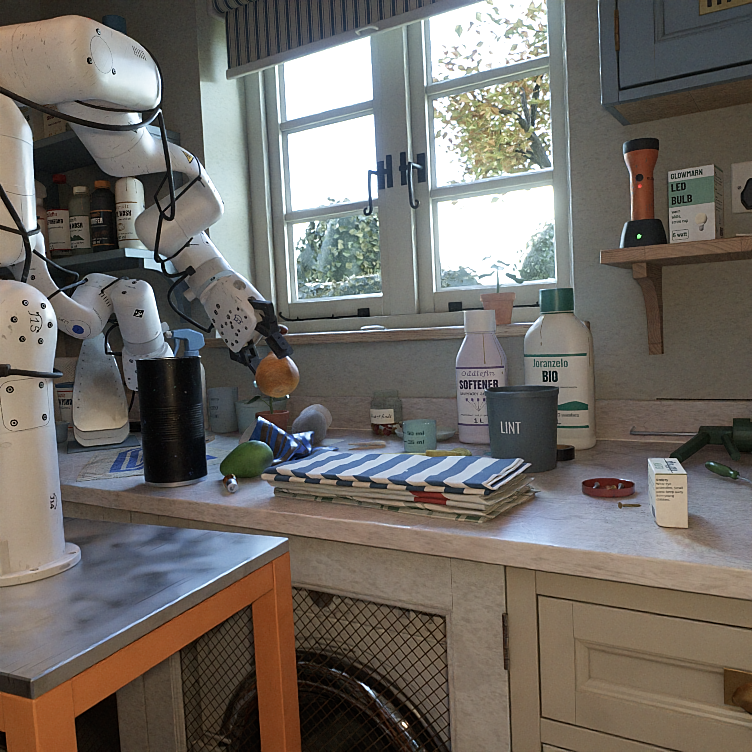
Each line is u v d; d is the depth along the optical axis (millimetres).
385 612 987
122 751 1174
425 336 1507
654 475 760
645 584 675
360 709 971
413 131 1728
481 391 1333
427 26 1705
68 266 1874
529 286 1606
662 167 1257
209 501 988
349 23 1663
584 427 1225
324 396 1680
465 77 1650
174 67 1869
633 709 715
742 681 657
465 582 805
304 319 1927
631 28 1116
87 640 571
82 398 1525
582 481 997
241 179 1957
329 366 1682
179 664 1090
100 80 768
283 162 1962
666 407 1264
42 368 743
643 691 715
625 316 1312
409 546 812
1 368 700
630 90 1125
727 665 664
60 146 1864
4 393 713
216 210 1103
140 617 614
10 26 757
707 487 926
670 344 1274
